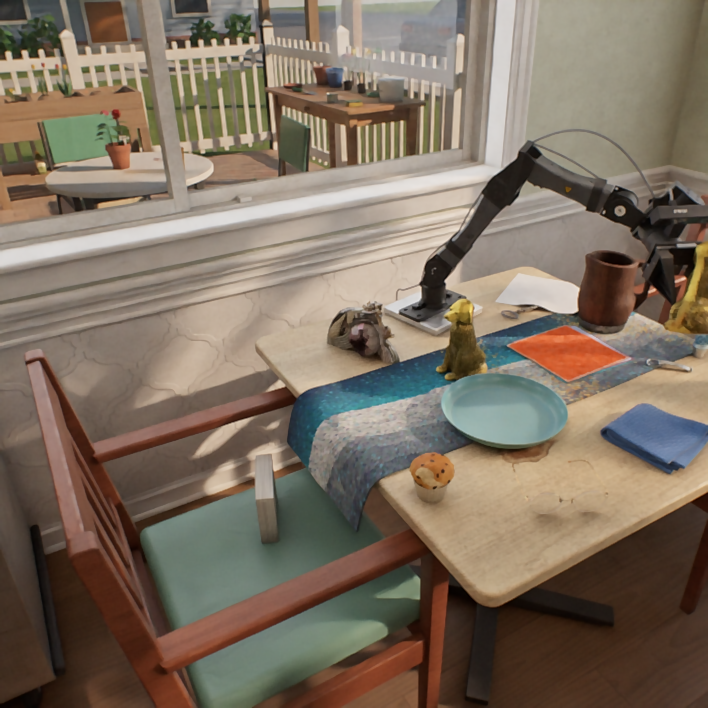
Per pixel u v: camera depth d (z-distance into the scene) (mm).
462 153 2280
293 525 1409
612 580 1827
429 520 1030
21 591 1328
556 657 1623
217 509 1458
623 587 1805
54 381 1191
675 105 2522
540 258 2507
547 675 1582
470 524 1020
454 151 2258
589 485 1093
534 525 1015
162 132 1725
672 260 1238
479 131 2233
